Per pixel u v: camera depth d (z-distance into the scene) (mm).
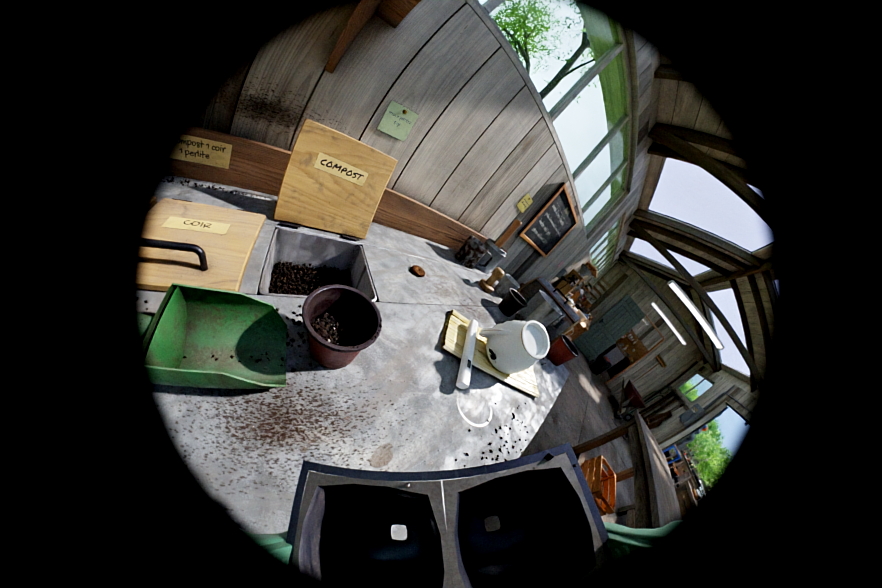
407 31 166
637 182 1170
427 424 189
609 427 2335
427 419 194
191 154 103
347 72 194
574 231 1250
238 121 144
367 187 316
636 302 3686
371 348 220
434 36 190
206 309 87
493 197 662
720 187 613
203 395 65
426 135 386
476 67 276
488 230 798
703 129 389
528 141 516
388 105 289
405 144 382
